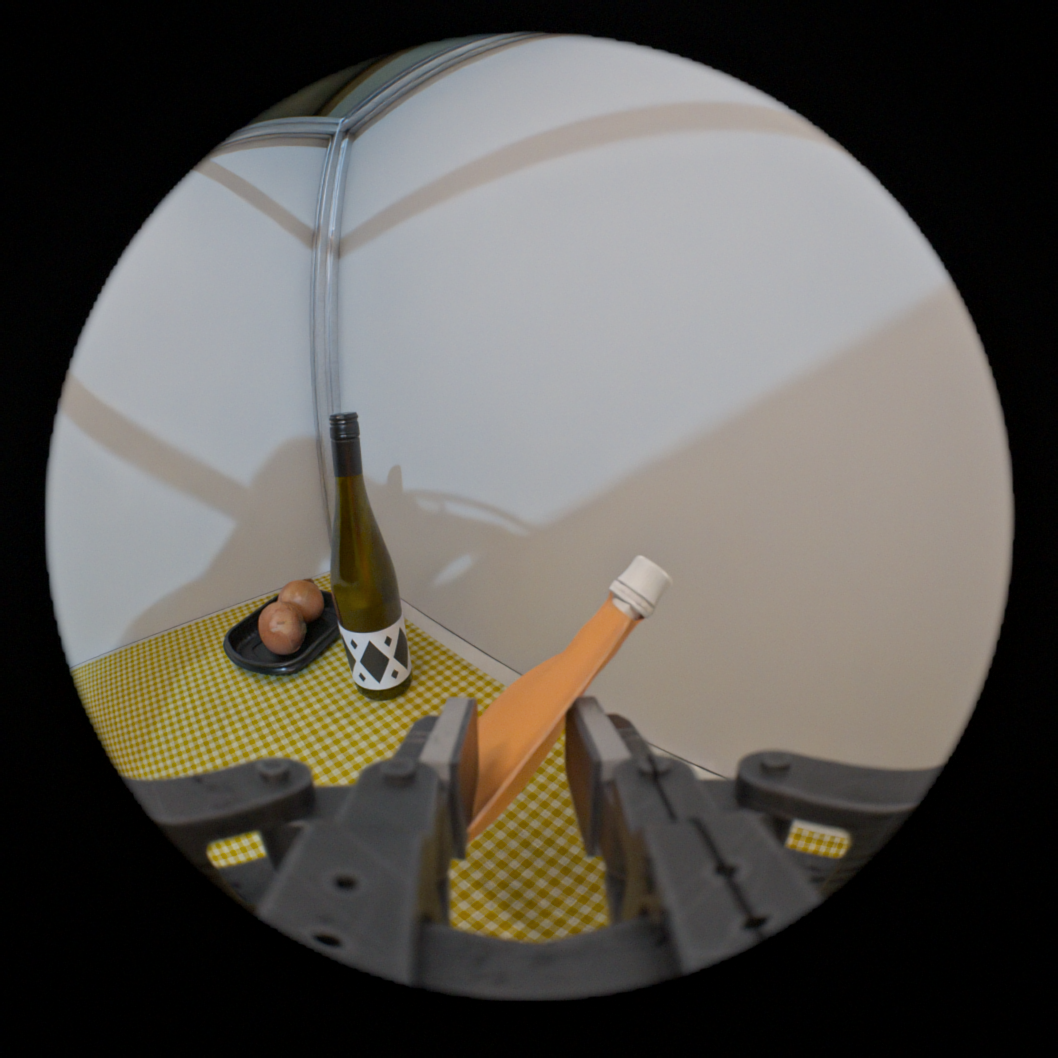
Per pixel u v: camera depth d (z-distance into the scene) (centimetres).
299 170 46.5
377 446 60.2
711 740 34.0
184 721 34.2
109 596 40.5
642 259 27.5
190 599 54.0
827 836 22.7
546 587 43.6
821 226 17.8
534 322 35.9
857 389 20.3
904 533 19.9
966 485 15.6
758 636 29.1
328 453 66.5
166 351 42.3
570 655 12.2
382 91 34.8
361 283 53.7
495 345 39.7
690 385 28.3
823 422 22.5
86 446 33.6
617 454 34.0
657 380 29.9
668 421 30.2
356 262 53.6
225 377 51.9
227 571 59.1
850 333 19.5
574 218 29.9
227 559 58.8
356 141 47.5
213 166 31.2
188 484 51.0
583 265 30.9
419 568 60.5
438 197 39.2
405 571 63.8
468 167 35.1
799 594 26.2
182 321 42.8
